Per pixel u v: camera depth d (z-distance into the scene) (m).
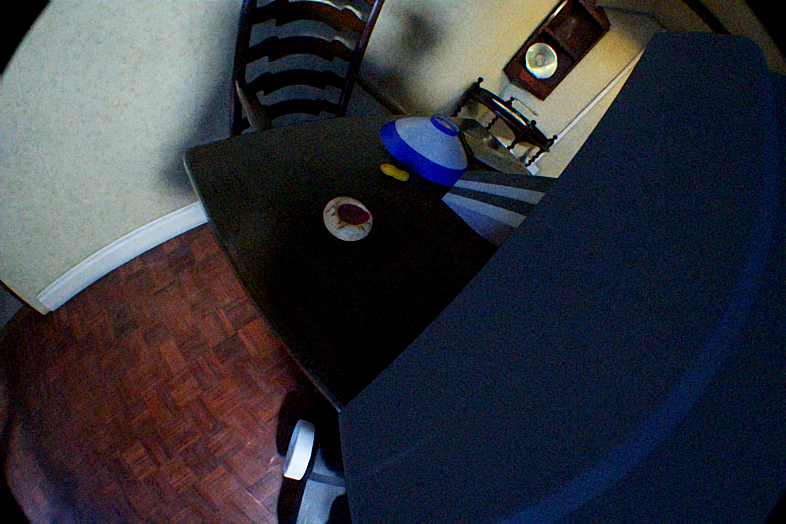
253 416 0.697
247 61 0.393
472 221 0.078
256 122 0.389
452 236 0.352
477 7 0.711
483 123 1.915
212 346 0.738
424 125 0.390
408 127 0.391
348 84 0.684
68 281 0.407
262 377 0.777
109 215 0.481
